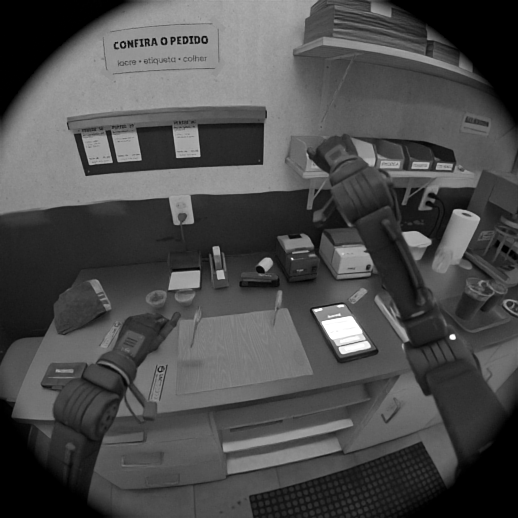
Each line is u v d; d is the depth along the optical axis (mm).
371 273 1012
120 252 1013
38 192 816
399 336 745
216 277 899
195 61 698
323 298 889
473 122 943
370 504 1003
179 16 620
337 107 845
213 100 772
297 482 1108
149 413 356
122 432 635
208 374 646
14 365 966
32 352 1033
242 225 1044
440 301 853
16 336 1158
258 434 983
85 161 794
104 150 787
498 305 825
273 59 731
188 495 1050
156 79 707
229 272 1006
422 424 1143
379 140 900
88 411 296
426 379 332
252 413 830
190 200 939
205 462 867
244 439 966
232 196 966
